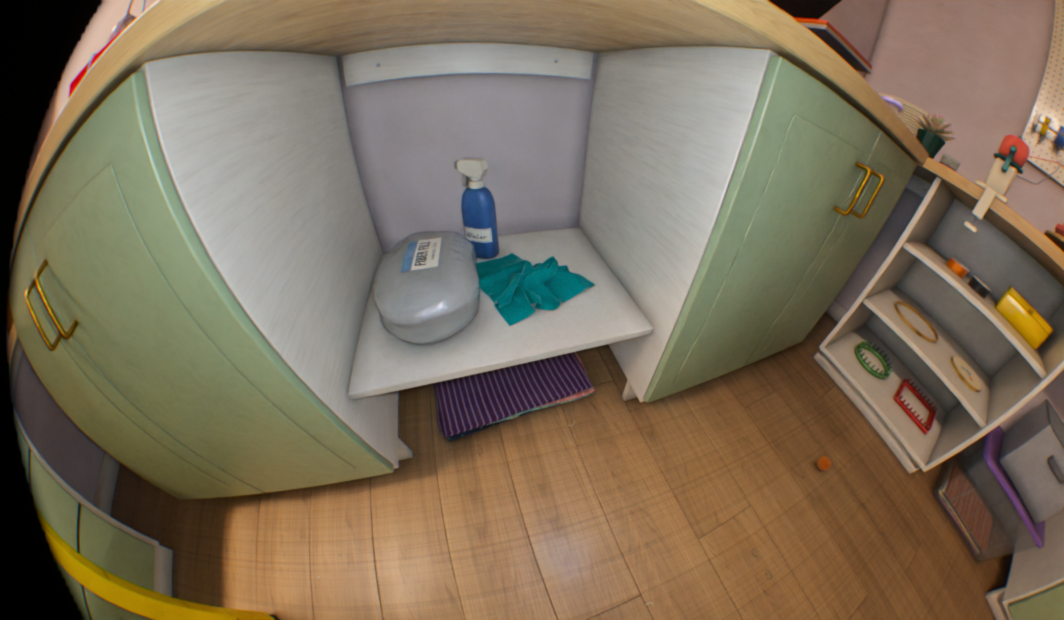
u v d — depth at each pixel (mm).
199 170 108
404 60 410
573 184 816
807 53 212
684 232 456
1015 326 428
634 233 602
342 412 359
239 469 285
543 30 347
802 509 632
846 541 557
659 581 501
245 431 251
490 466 642
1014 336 377
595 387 857
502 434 708
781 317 706
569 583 482
